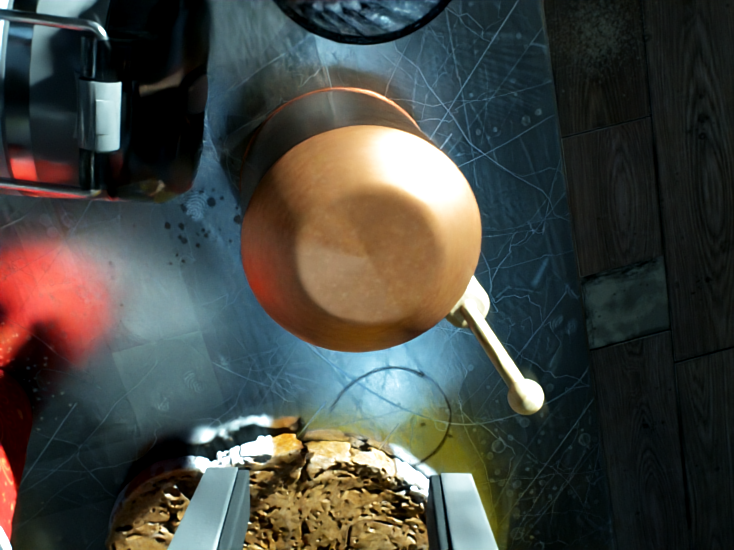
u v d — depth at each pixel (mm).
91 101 248
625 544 1505
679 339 1368
